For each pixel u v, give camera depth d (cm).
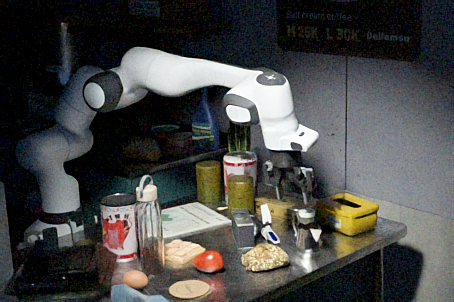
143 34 301.7
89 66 209.6
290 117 180.5
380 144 227.7
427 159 216.7
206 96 266.8
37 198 314.1
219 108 277.6
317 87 241.1
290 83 249.2
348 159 237.9
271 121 179.9
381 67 221.7
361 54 225.7
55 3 344.5
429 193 218.7
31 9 361.1
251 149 269.6
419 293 228.8
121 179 248.7
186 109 291.7
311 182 187.1
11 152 323.1
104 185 257.1
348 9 225.7
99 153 269.8
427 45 209.1
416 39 211.1
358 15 223.4
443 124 210.6
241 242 197.9
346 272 248.6
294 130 182.1
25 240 235.2
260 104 178.9
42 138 217.0
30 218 311.6
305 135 181.8
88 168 262.4
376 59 222.4
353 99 231.6
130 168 250.8
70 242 206.0
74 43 305.4
